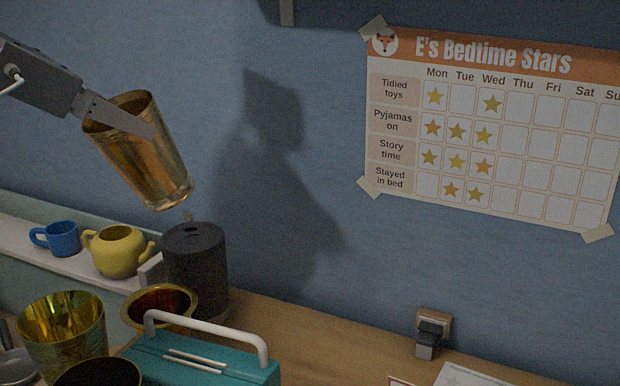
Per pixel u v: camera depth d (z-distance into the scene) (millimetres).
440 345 819
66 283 1075
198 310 794
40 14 825
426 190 709
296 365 757
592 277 679
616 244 649
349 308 855
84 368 580
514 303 738
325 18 659
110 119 519
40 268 1089
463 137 658
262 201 824
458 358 776
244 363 613
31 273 1111
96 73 834
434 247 746
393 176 718
